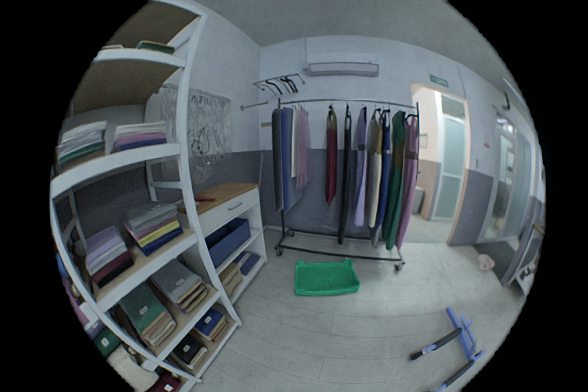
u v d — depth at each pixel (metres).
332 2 0.534
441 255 1.372
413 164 1.093
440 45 0.521
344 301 1.094
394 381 0.312
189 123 0.899
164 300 0.506
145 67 0.201
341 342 0.731
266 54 1.485
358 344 0.690
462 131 1.553
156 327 0.288
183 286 0.522
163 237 0.441
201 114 0.987
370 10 0.525
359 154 1.286
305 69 1.444
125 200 0.498
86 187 0.204
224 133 1.310
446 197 2.098
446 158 1.896
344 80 1.390
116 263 0.216
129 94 0.285
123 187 0.478
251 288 1.249
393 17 0.500
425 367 0.293
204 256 0.609
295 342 0.760
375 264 1.498
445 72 0.809
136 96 0.345
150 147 0.322
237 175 1.609
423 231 2.016
